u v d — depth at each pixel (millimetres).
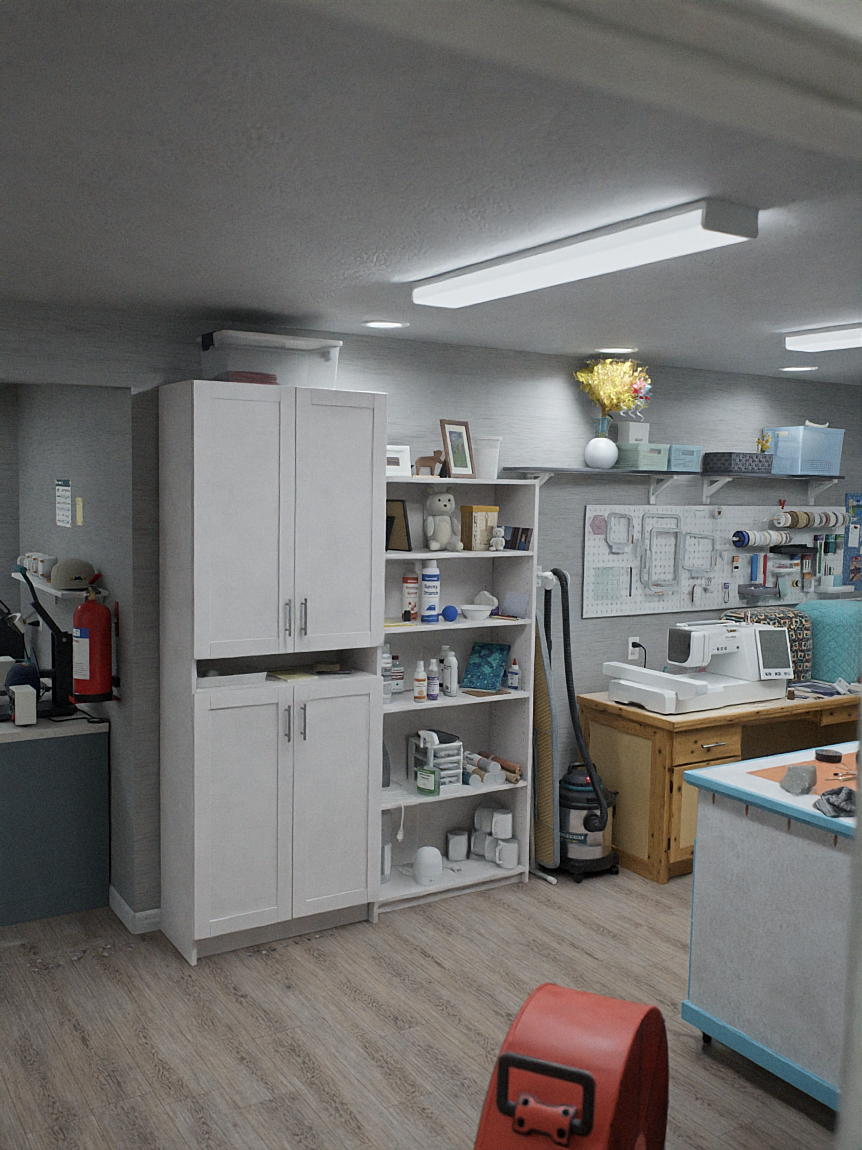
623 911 4488
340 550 4077
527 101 1713
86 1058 3278
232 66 1591
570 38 597
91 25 1455
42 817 4267
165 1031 3446
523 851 4792
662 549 5478
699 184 2164
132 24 1450
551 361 5024
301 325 4243
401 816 4775
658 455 5101
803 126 764
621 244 2486
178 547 3895
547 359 5010
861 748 916
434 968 3929
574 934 4249
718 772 3347
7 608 5463
